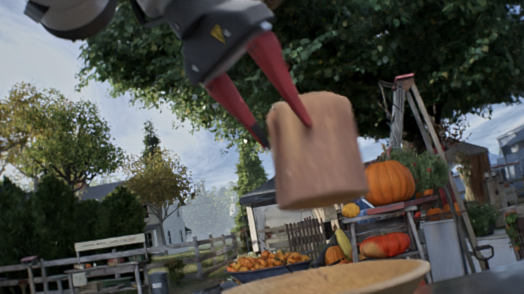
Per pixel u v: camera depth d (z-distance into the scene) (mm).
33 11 392
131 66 9453
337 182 365
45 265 11417
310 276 862
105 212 12606
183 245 11184
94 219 12780
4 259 12280
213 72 425
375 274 786
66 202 12802
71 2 379
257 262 4618
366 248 2475
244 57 6415
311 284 845
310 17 5635
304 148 380
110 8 457
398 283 551
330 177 366
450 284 863
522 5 5049
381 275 771
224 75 433
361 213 8163
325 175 368
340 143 380
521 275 772
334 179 366
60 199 12807
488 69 5509
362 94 7117
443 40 6174
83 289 8974
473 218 4446
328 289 823
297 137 388
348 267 844
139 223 13034
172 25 389
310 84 6070
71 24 426
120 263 9215
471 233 3676
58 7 379
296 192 375
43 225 12323
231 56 395
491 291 715
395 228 2781
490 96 6555
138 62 9220
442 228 4911
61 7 381
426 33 6297
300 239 11470
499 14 4813
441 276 4967
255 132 431
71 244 12381
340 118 392
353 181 371
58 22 416
